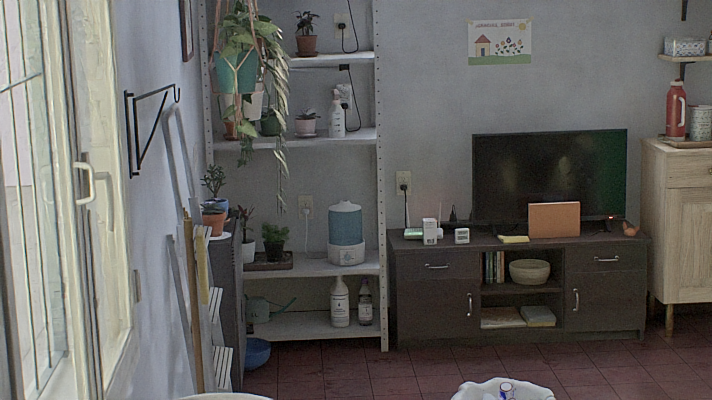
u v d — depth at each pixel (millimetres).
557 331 5275
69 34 1994
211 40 5265
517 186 5307
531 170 5295
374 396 4729
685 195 5152
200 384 3250
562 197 5331
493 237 5274
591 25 5367
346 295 5286
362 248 5256
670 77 5441
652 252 5385
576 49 5387
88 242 2119
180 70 4221
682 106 5229
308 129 5101
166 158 3645
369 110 5392
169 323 3547
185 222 3004
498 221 5338
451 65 5370
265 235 5242
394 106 5395
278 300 5563
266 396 4763
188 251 3047
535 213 5209
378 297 5570
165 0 3799
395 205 5496
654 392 4684
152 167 3277
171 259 3560
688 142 5141
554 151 5282
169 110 3599
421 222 5521
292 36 5300
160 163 3476
